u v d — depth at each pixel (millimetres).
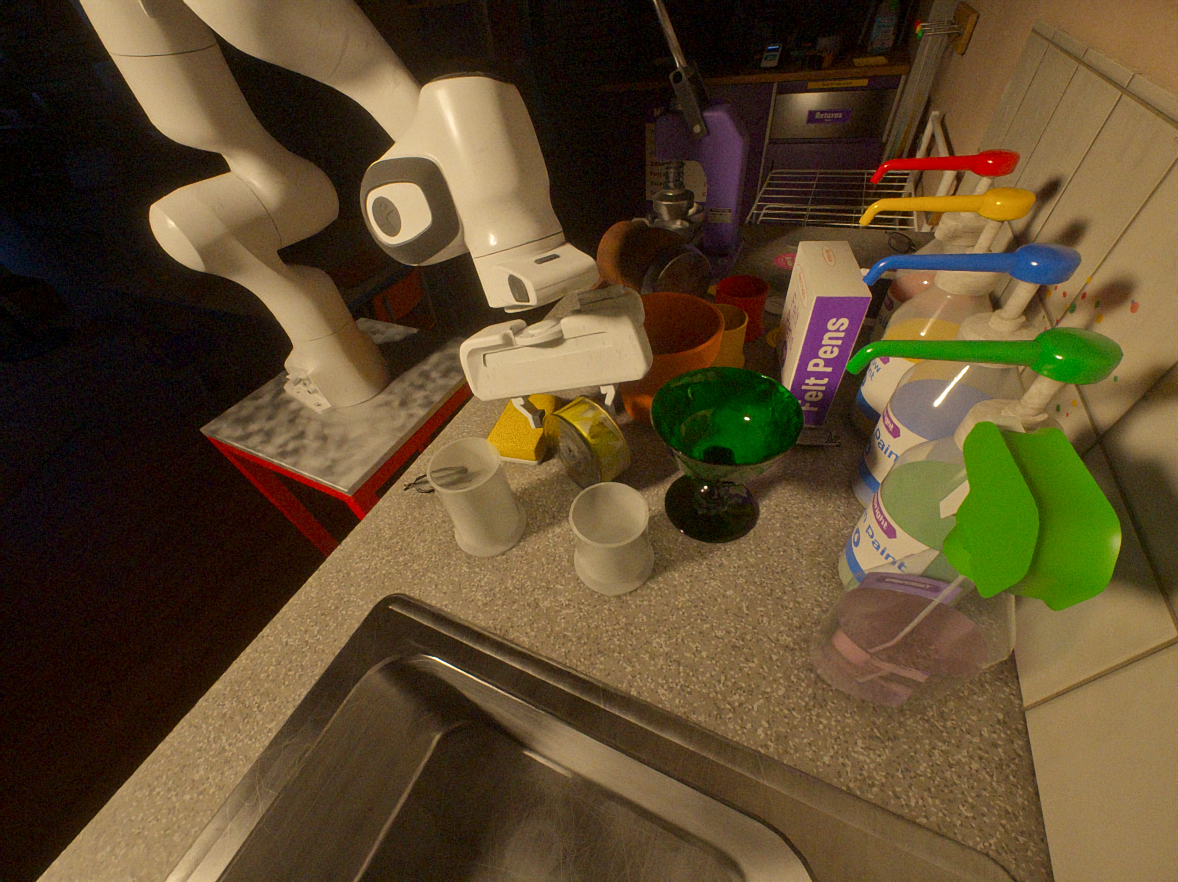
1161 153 332
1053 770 289
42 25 3650
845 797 304
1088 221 400
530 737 450
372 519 521
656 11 670
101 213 3573
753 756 325
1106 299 351
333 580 470
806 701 349
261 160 617
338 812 397
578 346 444
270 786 346
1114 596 277
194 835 332
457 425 621
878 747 324
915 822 295
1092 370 218
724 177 764
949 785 306
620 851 426
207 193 612
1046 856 278
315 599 457
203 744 374
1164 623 242
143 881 316
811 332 464
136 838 334
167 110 538
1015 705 333
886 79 2111
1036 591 200
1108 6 476
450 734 509
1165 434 270
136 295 1916
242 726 380
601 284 797
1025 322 328
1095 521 183
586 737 353
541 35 3649
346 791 401
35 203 5171
